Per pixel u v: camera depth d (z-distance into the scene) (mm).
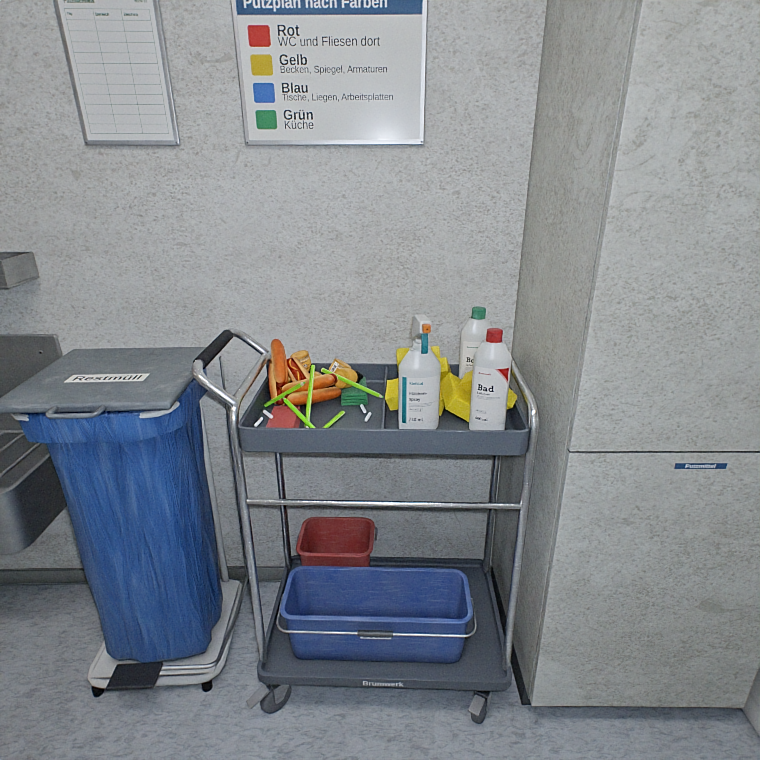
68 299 1475
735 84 810
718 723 1406
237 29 1216
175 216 1387
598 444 1058
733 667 1303
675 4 771
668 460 1073
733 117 828
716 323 959
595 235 928
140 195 1367
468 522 1777
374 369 1446
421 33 1218
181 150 1325
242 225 1396
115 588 1384
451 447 1107
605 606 1228
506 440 1096
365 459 1680
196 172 1345
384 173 1345
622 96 830
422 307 1483
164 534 1329
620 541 1154
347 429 1101
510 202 1373
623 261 915
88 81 1257
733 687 1331
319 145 1320
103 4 1198
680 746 1352
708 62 799
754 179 863
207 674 1490
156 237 1409
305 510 1758
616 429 1045
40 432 1165
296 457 1677
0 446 1616
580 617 1241
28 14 1216
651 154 848
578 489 1101
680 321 957
